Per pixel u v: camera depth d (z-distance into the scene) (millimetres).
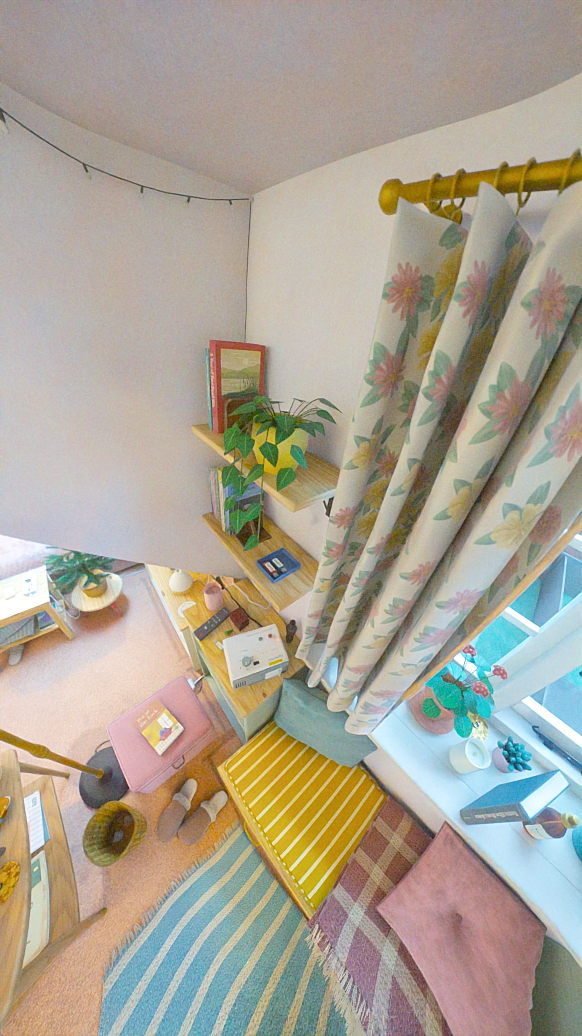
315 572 750
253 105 278
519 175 189
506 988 465
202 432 672
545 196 233
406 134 294
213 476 786
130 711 1088
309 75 230
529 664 623
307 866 698
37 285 396
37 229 356
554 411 195
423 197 252
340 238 426
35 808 816
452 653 379
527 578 274
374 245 390
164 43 212
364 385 321
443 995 474
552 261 172
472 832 511
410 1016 478
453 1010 463
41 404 491
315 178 416
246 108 284
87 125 317
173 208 464
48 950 536
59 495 598
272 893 843
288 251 516
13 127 284
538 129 214
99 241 421
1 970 463
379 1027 464
